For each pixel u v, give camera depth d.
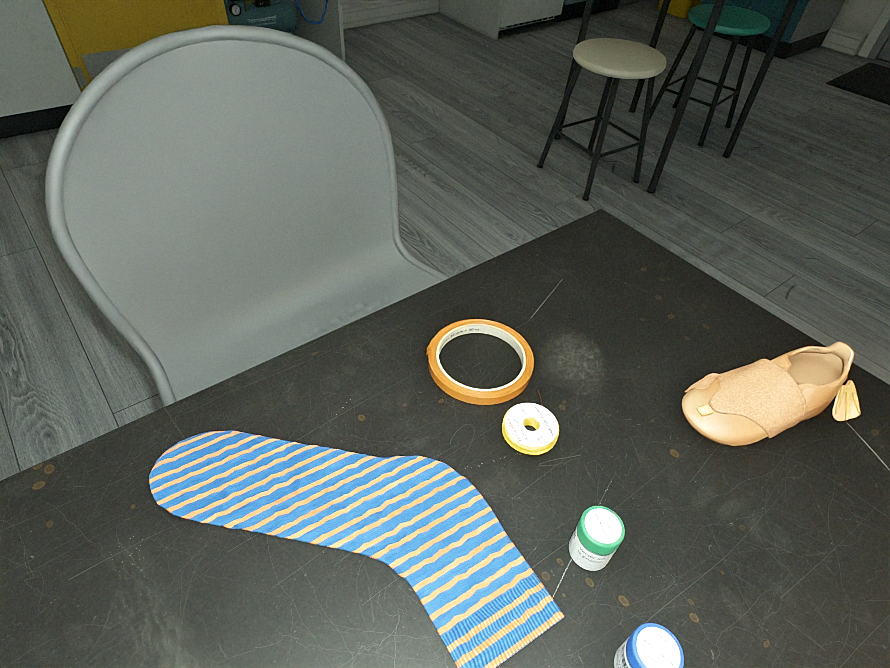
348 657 0.331
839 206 2.150
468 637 0.340
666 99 2.779
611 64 1.829
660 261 0.620
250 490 0.398
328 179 0.871
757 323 0.557
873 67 3.207
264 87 0.766
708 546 0.392
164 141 0.705
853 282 1.824
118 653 0.327
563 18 3.540
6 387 1.349
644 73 1.806
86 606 0.343
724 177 2.263
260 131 0.783
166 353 0.769
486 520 0.392
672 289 0.587
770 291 1.769
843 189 2.242
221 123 0.746
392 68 2.864
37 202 1.875
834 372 0.467
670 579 0.374
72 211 0.643
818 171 2.337
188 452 0.417
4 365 1.394
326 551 0.373
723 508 0.413
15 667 0.320
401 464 0.420
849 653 0.350
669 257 0.626
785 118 2.689
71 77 2.100
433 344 0.498
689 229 1.989
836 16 3.372
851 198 2.196
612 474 0.427
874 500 0.425
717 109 2.725
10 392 1.339
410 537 0.381
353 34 3.171
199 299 0.796
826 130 2.617
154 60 0.670
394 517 0.390
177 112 0.706
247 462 0.414
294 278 0.895
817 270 1.859
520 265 0.601
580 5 3.564
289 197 0.843
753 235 1.983
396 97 2.625
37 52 2.000
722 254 1.894
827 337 1.635
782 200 2.161
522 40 3.263
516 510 0.402
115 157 0.668
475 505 0.400
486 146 2.340
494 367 0.496
